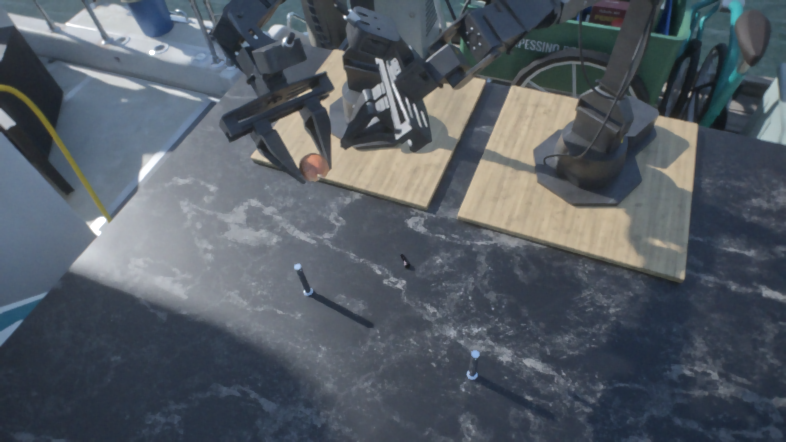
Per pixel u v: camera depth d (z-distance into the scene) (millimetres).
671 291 864
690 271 885
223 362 835
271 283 921
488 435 743
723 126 1718
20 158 1435
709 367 782
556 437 735
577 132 964
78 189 2069
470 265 919
